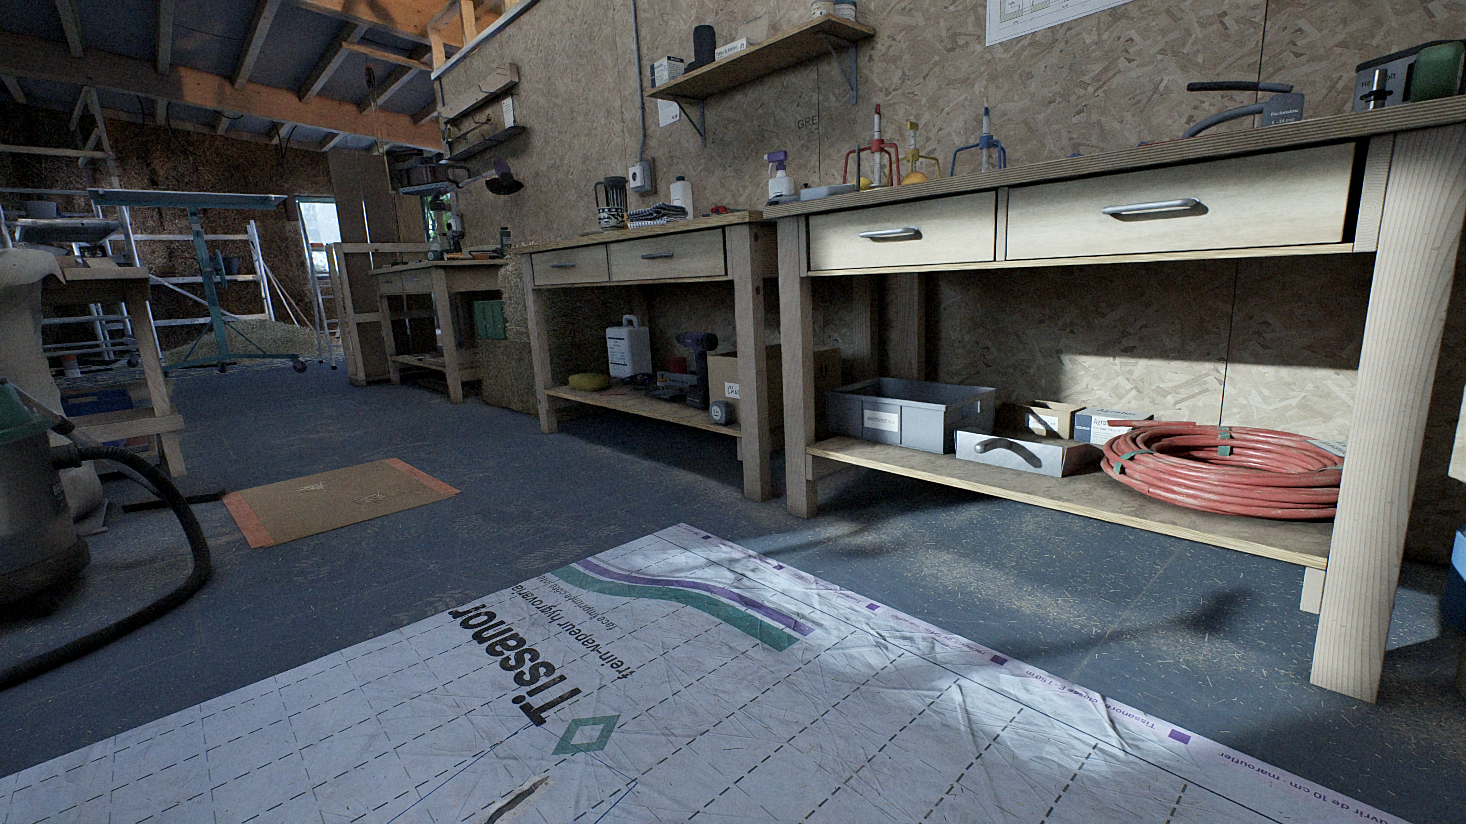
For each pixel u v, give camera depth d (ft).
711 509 5.796
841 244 4.659
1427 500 4.095
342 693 3.398
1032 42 5.320
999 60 5.539
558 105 11.019
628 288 10.427
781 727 2.970
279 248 30.010
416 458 8.111
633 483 6.655
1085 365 5.470
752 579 4.427
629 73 9.398
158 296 27.490
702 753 2.837
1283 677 3.135
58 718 3.321
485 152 13.517
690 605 4.120
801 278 5.031
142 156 26.718
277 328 24.109
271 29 18.241
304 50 19.586
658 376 8.852
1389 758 2.611
